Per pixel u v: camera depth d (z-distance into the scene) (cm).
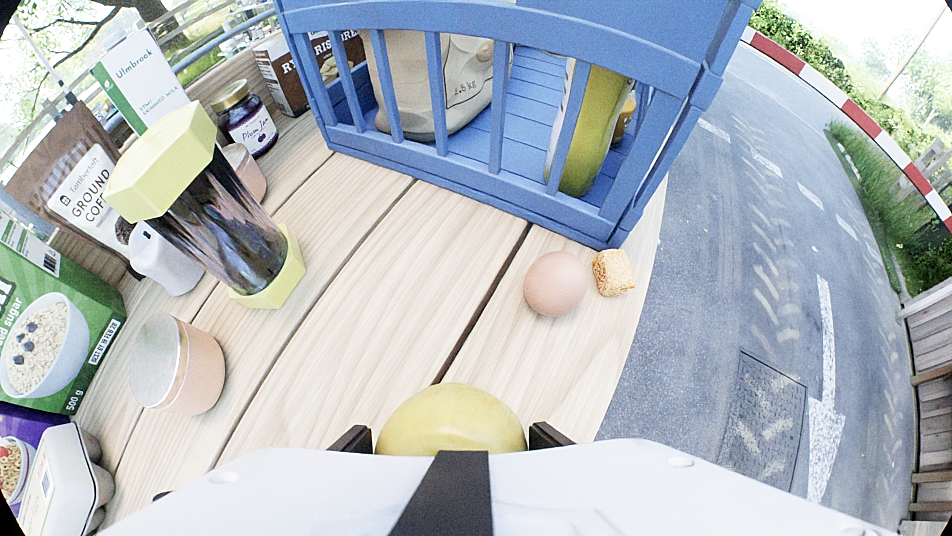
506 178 23.0
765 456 73.8
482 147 28.9
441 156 24.2
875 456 54.6
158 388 11.7
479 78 28.0
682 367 96.4
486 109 32.5
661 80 11.1
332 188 27.8
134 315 19.6
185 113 10.1
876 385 76.3
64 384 10.7
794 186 159.8
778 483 66.1
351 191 27.6
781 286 113.7
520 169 27.4
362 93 30.1
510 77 37.0
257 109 26.7
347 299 22.1
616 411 89.9
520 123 31.2
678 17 8.3
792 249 126.7
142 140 9.5
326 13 14.9
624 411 89.7
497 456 5.5
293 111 33.8
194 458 14.1
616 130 26.9
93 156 12.1
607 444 5.6
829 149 220.0
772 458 72.4
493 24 12.7
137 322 19.2
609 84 15.5
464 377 19.6
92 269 16.9
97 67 7.9
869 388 76.7
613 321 21.6
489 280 23.2
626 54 11.0
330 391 18.6
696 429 83.9
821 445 69.1
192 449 14.5
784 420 80.1
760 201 145.0
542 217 24.5
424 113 25.5
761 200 145.6
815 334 98.7
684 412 87.7
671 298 110.9
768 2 414.1
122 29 8.7
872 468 51.8
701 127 181.2
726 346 99.5
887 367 79.9
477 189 25.9
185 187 10.4
